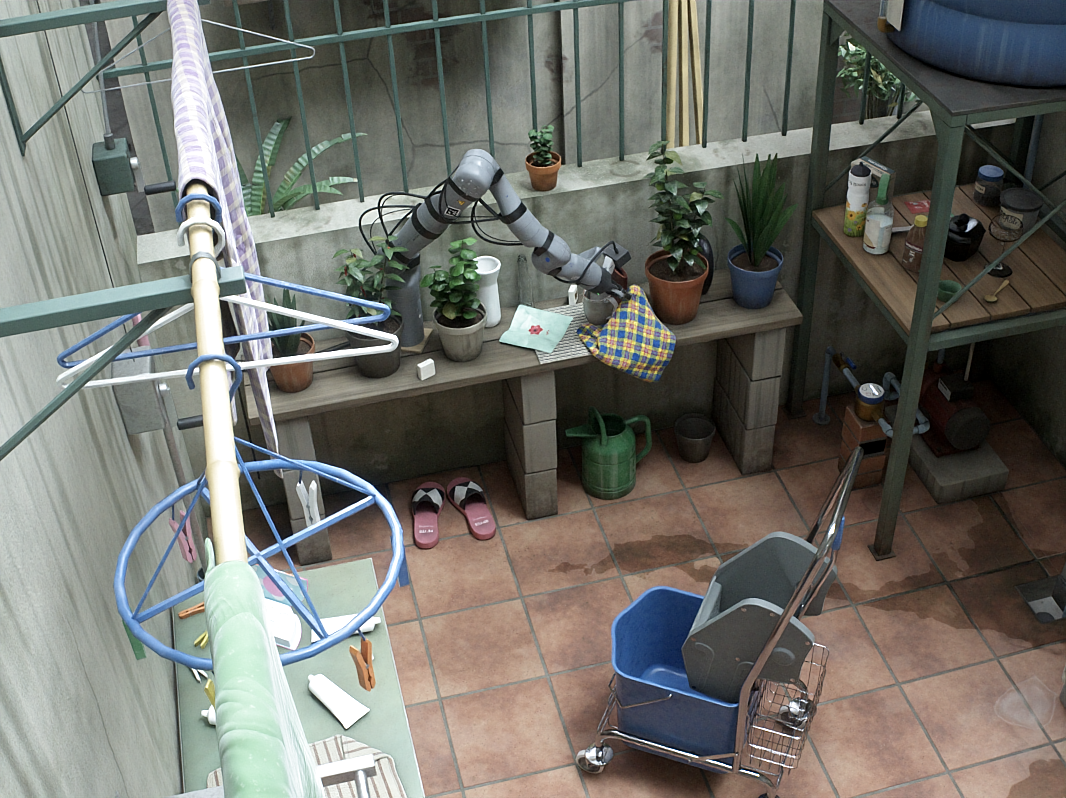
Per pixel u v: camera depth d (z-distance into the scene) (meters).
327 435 4.062
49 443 1.942
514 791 3.309
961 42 3.054
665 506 4.095
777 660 2.873
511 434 4.080
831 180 3.939
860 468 4.046
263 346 2.012
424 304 3.857
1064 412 4.094
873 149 3.907
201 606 2.864
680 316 3.789
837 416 4.396
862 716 3.439
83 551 2.047
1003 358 4.410
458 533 4.042
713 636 2.916
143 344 3.011
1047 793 3.218
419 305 3.717
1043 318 3.467
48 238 2.244
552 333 3.790
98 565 2.152
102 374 2.584
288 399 3.621
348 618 2.786
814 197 3.875
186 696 2.678
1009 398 4.419
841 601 3.757
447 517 4.098
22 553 1.641
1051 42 2.974
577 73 3.659
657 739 3.187
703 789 3.288
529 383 3.744
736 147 3.904
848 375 4.069
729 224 3.948
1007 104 2.997
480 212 3.714
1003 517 3.987
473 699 3.544
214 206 1.472
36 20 1.999
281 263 3.656
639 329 3.719
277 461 1.514
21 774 1.424
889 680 3.526
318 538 3.906
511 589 3.853
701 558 3.918
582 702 3.521
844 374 4.094
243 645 0.950
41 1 2.602
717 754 3.130
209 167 1.535
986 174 3.831
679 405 4.342
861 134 3.942
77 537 2.020
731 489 4.142
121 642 2.223
